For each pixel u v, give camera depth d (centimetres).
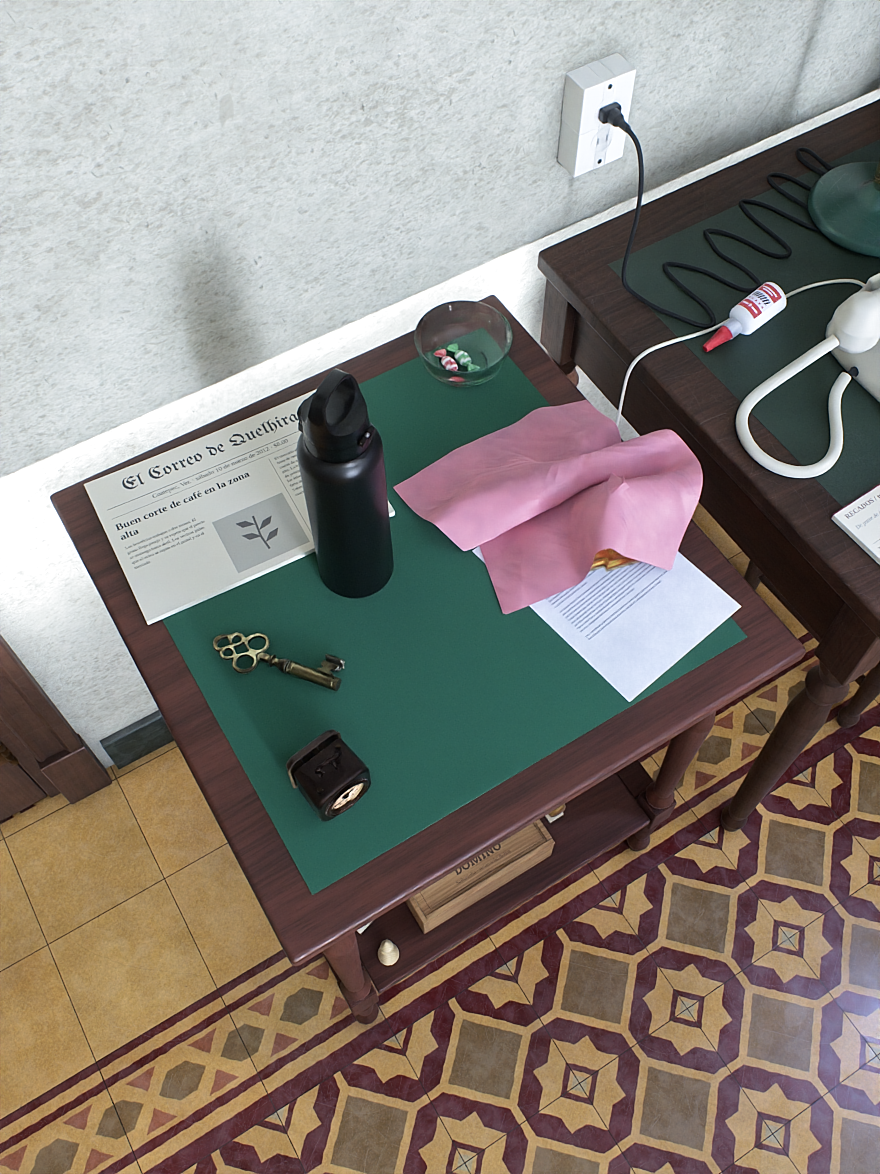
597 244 135.9
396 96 108.9
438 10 103.8
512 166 125.2
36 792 175.3
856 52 143.6
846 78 146.7
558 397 128.6
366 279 126.4
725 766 181.1
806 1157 151.8
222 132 101.3
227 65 96.4
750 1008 161.8
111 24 88.2
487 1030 160.5
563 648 111.6
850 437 120.2
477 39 108.9
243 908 169.8
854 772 180.4
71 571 137.9
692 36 124.9
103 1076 157.7
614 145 126.4
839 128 146.9
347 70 103.5
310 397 95.0
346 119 107.7
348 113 107.3
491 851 148.0
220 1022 161.3
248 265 115.2
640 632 112.5
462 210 126.3
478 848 101.3
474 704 108.5
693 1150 152.3
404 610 114.0
